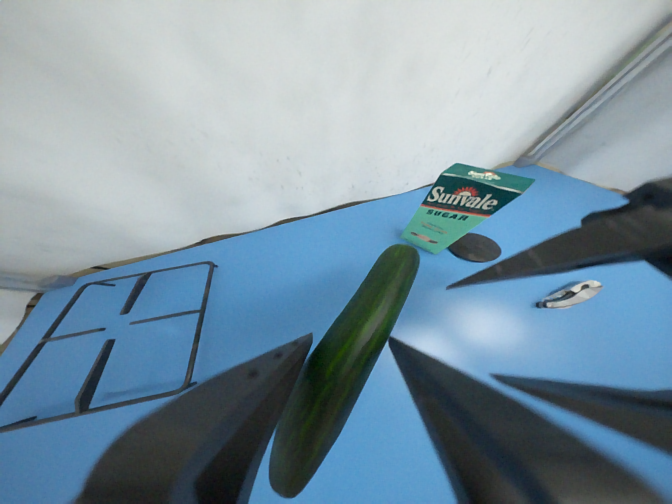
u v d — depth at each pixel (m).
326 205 0.402
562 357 0.204
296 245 0.349
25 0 0.108
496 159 0.430
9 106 0.147
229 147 0.225
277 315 0.262
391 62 0.198
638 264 0.268
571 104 0.358
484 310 0.243
